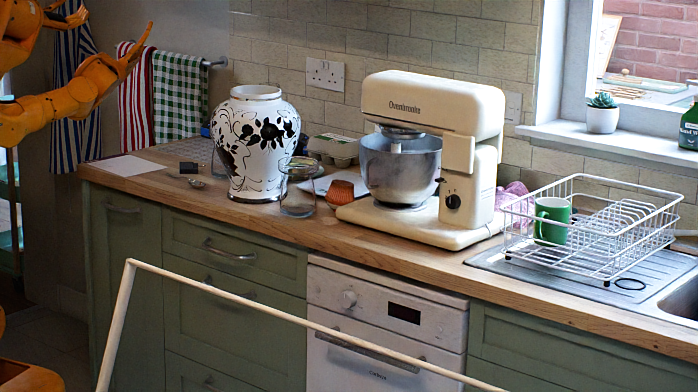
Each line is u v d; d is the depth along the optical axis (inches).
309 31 129.71
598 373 88.33
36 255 173.93
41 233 171.78
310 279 104.71
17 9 101.81
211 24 139.99
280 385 111.41
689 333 83.21
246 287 111.43
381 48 123.70
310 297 105.22
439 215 101.93
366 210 104.87
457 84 99.77
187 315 118.62
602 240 103.65
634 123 112.58
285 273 107.97
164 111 143.41
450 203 99.77
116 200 121.50
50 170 156.69
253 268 110.20
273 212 108.67
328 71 128.75
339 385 105.55
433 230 99.77
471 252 99.13
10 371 123.58
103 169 121.56
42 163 167.66
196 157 127.24
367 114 103.73
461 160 98.14
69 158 157.05
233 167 109.74
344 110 128.97
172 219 116.64
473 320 94.57
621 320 85.27
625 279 93.73
